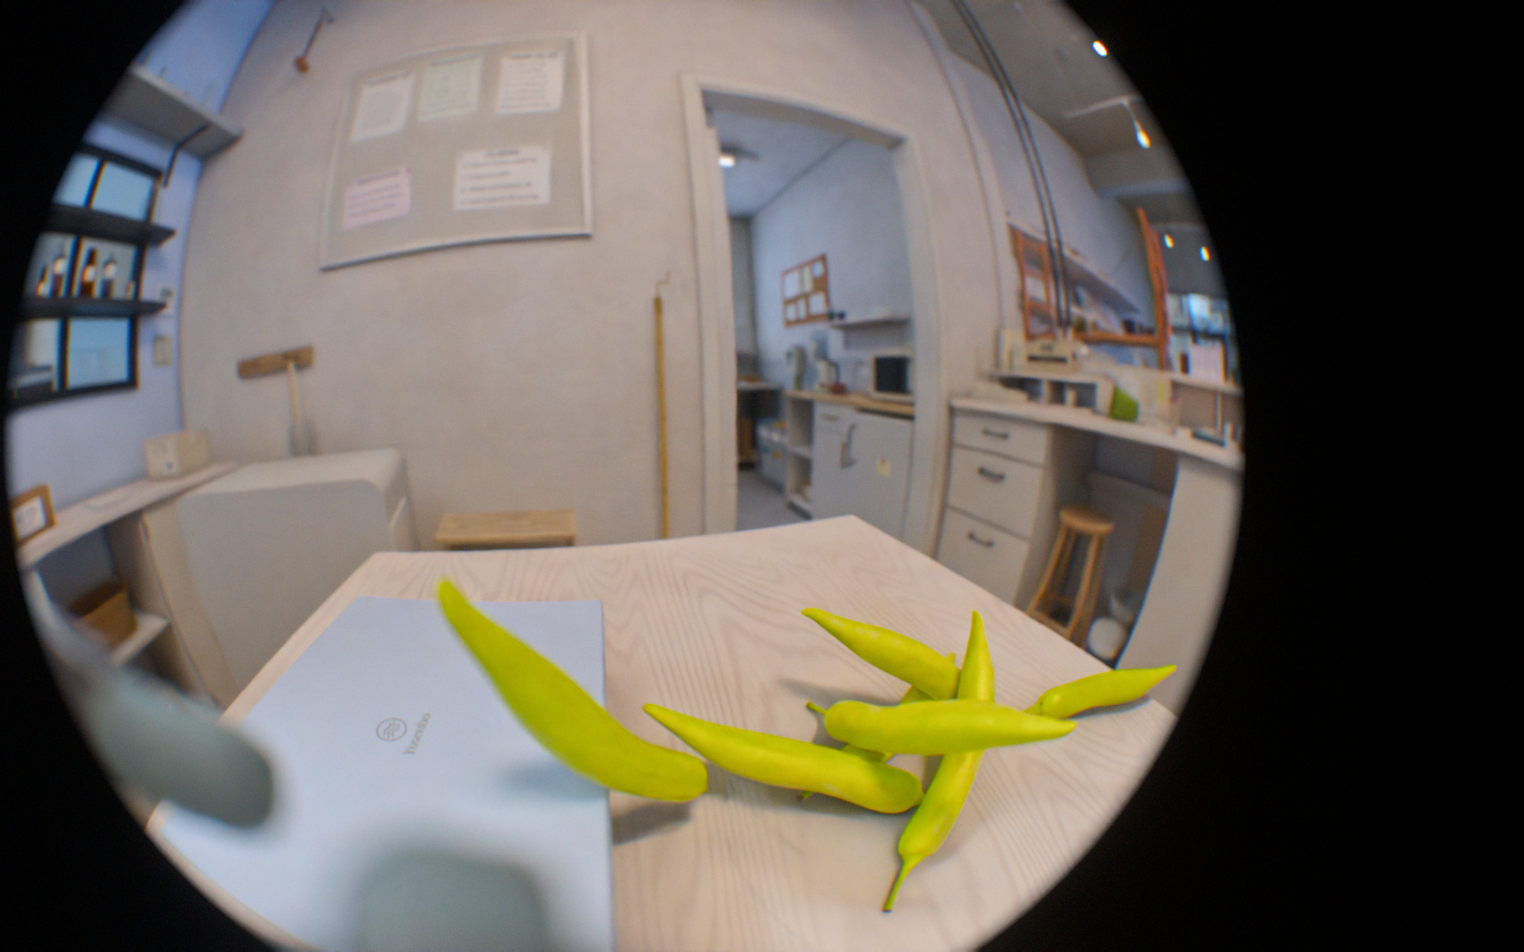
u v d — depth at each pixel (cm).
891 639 19.3
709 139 127.2
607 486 129.3
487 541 109.9
